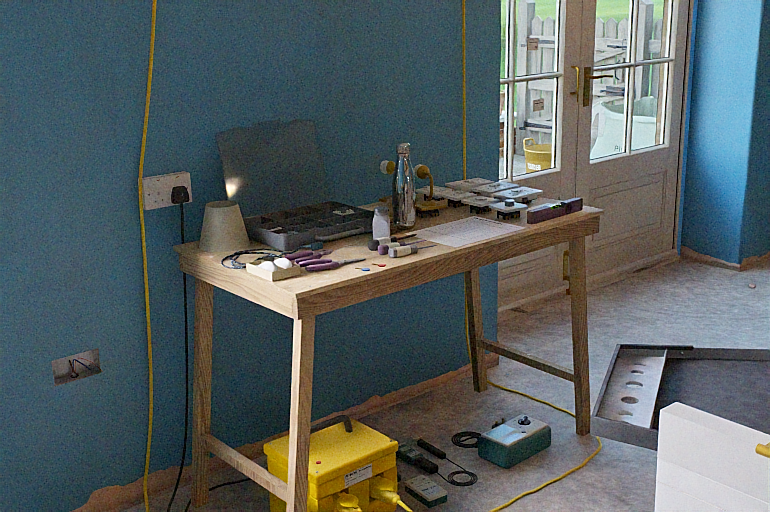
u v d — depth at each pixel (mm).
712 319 4430
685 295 4755
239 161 2981
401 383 3634
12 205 2560
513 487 3042
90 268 2736
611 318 4468
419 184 3489
